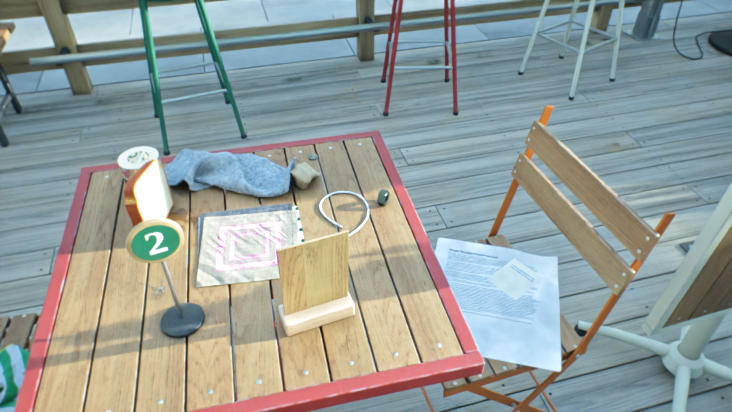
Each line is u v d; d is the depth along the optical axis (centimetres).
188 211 115.6
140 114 286.9
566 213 122.6
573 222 120.6
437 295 98.4
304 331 92.3
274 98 300.5
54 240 215.0
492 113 289.8
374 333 92.1
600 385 168.2
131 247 80.2
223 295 98.1
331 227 111.9
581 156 260.4
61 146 264.1
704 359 166.4
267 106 293.9
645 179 247.0
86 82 298.9
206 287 99.6
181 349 89.5
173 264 103.8
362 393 84.8
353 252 106.5
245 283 100.3
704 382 169.2
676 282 118.2
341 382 84.9
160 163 109.1
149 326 92.9
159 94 243.6
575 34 367.8
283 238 108.6
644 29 358.5
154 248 82.0
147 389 84.0
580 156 260.4
